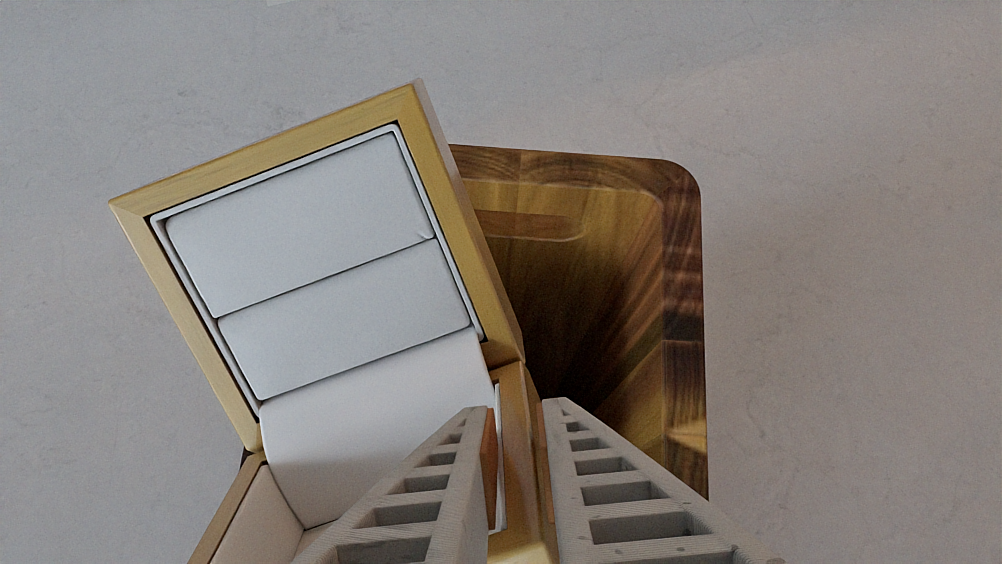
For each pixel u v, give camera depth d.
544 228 0.332
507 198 0.298
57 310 0.597
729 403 0.582
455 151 0.290
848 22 0.715
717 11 0.716
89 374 0.579
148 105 0.665
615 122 0.670
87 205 0.630
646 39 0.703
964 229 0.640
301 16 0.703
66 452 0.558
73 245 0.617
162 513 0.545
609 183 0.286
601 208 0.300
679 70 0.691
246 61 0.684
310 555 0.071
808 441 0.573
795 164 0.659
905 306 0.614
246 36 0.694
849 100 0.684
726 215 0.640
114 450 0.560
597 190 0.287
